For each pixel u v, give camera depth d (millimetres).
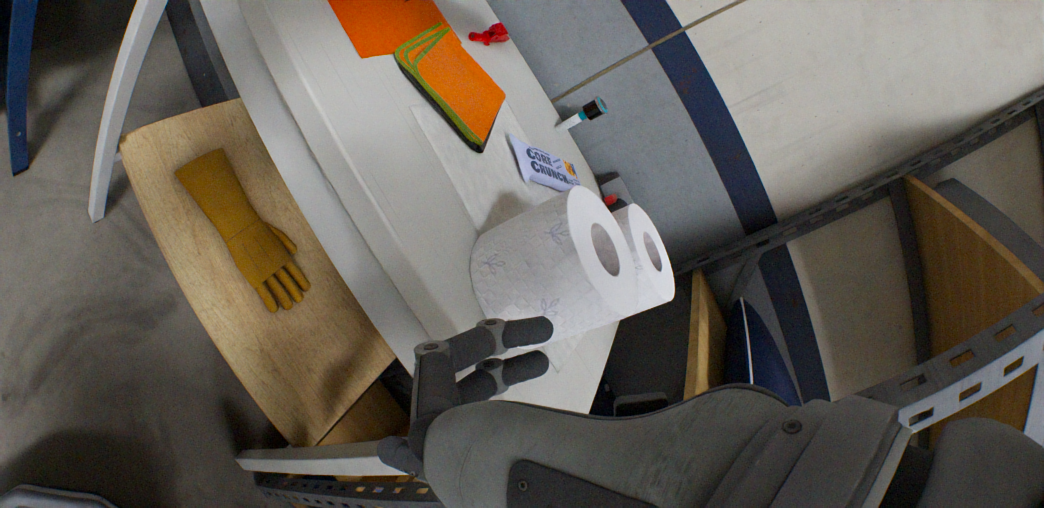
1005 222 315
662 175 691
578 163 678
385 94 357
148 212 575
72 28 615
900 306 612
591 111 618
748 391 83
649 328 810
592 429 100
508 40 654
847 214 589
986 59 384
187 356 782
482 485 104
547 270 323
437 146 391
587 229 341
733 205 669
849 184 581
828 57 519
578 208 343
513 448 103
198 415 749
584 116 631
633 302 364
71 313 555
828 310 671
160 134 627
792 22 519
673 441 83
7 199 441
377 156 323
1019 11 303
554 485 92
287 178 351
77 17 627
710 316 637
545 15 645
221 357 857
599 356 492
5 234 428
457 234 370
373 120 333
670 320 789
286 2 288
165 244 592
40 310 484
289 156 340
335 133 295
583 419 106
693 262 704
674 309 777
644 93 648
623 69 643
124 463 545
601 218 376
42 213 530
